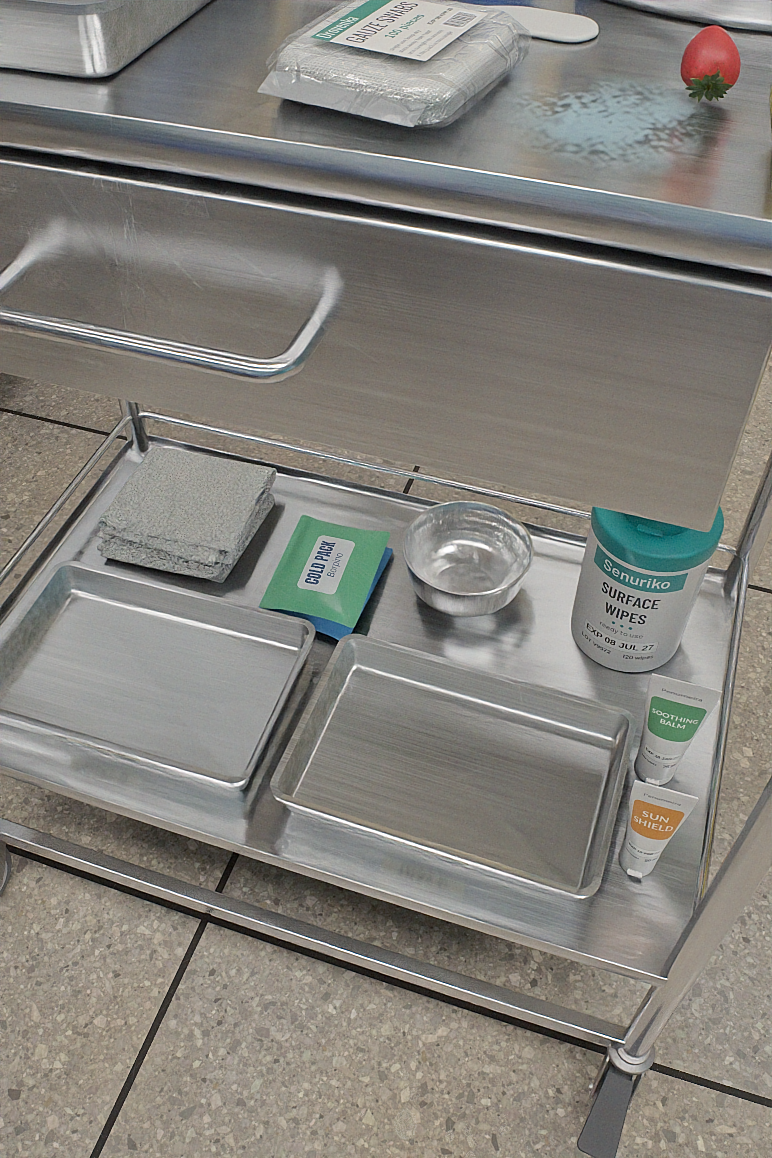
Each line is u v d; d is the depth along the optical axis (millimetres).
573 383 386
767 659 1282
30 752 873
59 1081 942
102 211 400
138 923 1048
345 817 795
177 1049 963
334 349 412
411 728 891
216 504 1026
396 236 365
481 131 387
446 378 404
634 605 863
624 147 379
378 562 995
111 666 935
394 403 422
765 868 585
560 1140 910
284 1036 973
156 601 969
